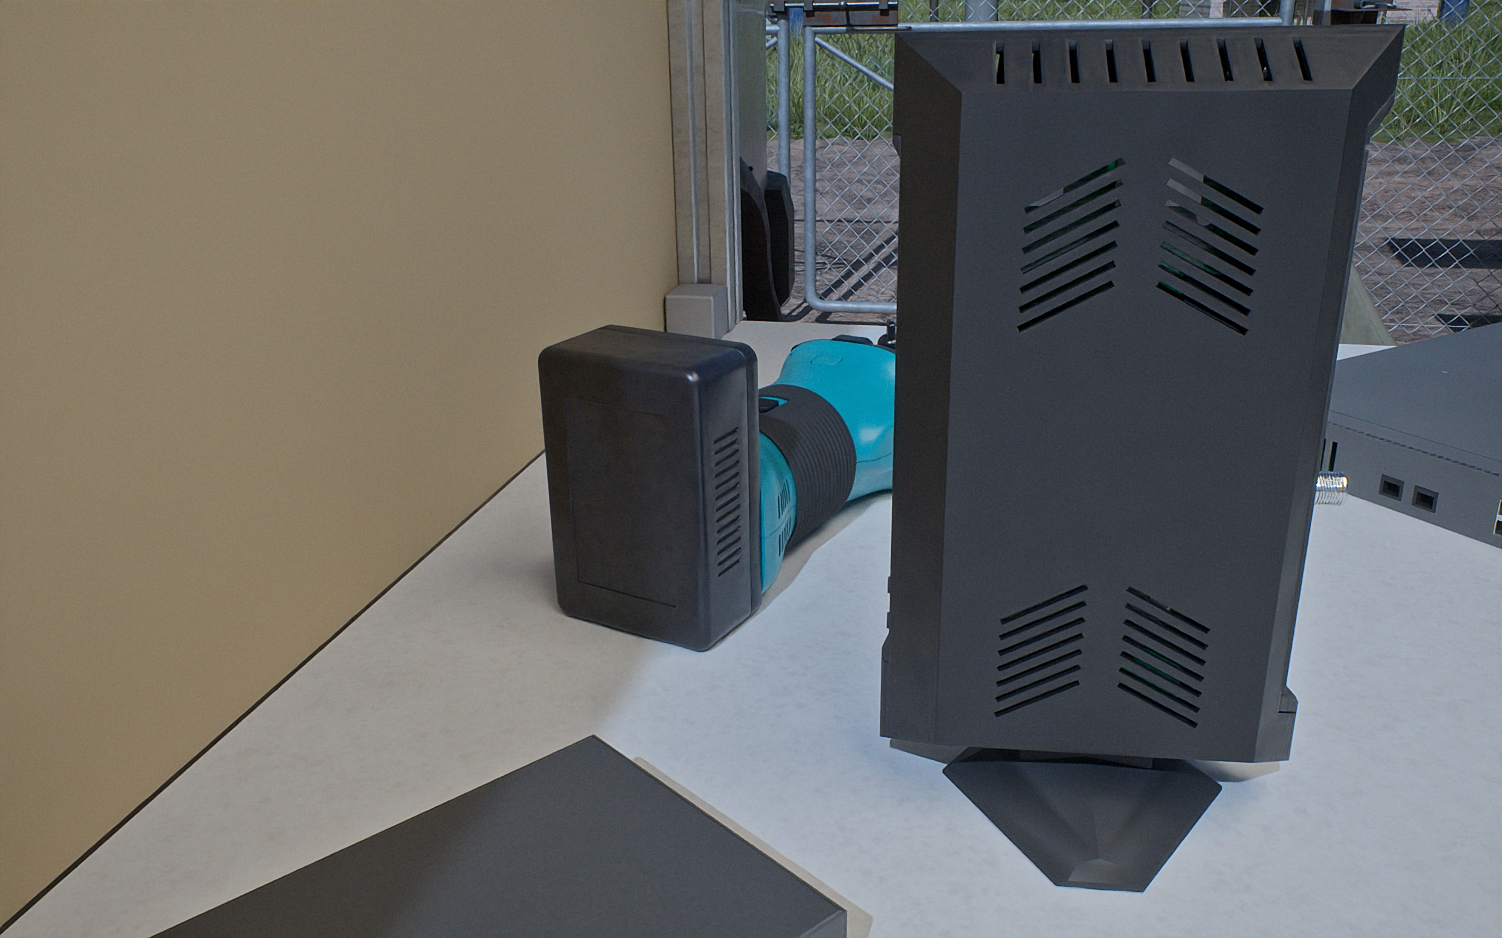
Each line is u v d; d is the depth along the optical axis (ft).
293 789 1.334
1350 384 2.240
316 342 1.569
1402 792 1.290
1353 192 1.024
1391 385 2.229
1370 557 1.814
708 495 1.512
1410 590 1.714
